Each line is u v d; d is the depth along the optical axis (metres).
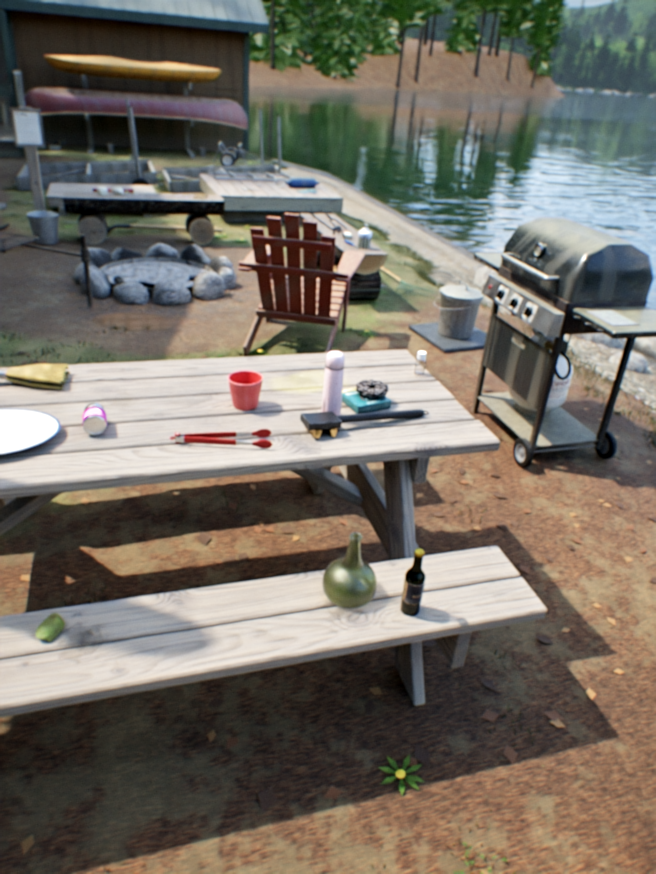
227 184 8.085
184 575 2.453
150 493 2.890
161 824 1.658
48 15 11.638
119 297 5.009
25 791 1.705
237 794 1.740
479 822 1.722
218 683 2.042
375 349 4.565
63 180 8.528
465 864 1.627
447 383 4.152
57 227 6.316
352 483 2.420
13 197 8.048
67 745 1.826
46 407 1.964
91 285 5.045
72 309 4.815
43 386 2.057
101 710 1.929
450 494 3.057
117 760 1.798
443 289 4.711
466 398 3.979
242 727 1.915
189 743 1.858
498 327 3.482
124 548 2.561
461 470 3.241
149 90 12.625
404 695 2.054
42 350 4.098
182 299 5.060
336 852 1.630
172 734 1.878
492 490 3.112
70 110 11.507
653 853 1.684
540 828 1.720
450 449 1.950
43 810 1.667
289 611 1.743
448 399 2.227
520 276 3.281
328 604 1.774
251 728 1.914
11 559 2.460
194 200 6.495
